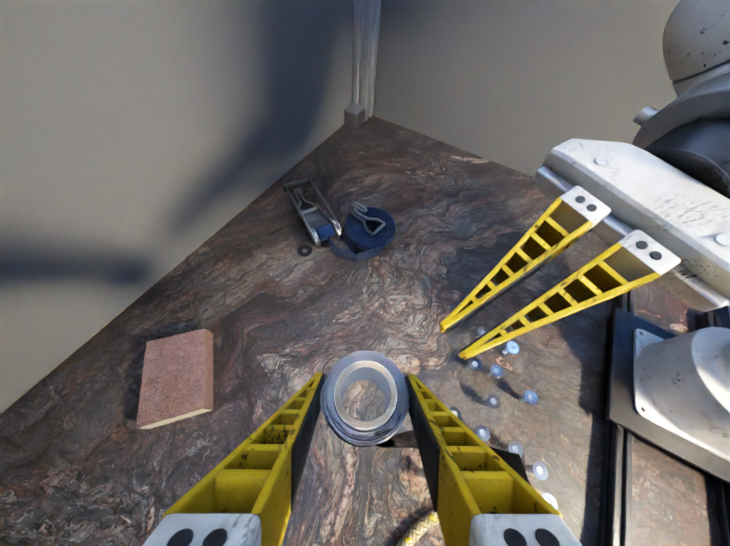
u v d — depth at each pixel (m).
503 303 0.440
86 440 0.305
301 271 0.442
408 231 0.505
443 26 0.501
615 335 0.395
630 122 0.471
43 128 0.241
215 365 0.357
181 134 0.347
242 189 0.479
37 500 0.277
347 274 0.446
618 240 0.143
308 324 0.396
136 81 0.283
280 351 0.373
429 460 0.096
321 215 0.503
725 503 0.313
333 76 0.557
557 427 0.349
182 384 0.320
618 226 0.141
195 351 0.341
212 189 0.425
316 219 0.483
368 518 0.289
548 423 0.351
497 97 0.541
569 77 0.467
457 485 0.072
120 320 0.379
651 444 0.347
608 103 0.467
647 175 0.134
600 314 0.442
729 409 0.278
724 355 0.297
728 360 0.292
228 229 0.476
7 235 0.252
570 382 0.381
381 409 0.345
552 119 0.523
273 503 0.069
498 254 0.492
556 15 0.423
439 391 0.361
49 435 0.305
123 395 0.331
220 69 0.353
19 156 0.237
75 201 0.284
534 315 0.141
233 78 0.373
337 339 0.388
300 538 0.277
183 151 0.359
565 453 0.335
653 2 0.371
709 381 0.292
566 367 0.392
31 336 0.304
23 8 0.205
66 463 0.294
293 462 0.087
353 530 0.283
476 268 0.472
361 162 0.600
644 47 0.403
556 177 0.158
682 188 0.128
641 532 0.300
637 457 0.338
